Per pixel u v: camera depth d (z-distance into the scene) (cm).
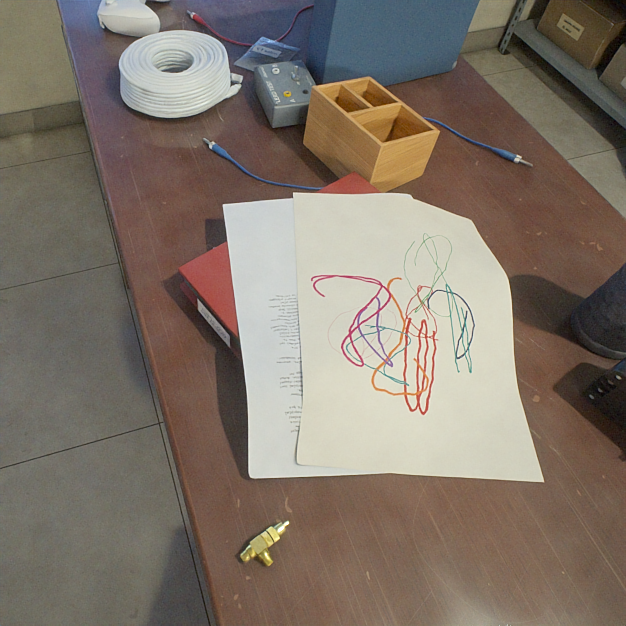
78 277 179.9
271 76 81.8
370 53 80.9
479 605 45.0
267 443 50.2
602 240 68.3
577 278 64.8
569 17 227.2
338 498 50.0
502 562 46.9
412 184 74.2
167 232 69.1
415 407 53.4
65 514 136.4
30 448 146.2
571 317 61.1
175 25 98.3
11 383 157.4
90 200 200.8
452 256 61.1
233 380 57.0
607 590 45.7
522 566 46.7
